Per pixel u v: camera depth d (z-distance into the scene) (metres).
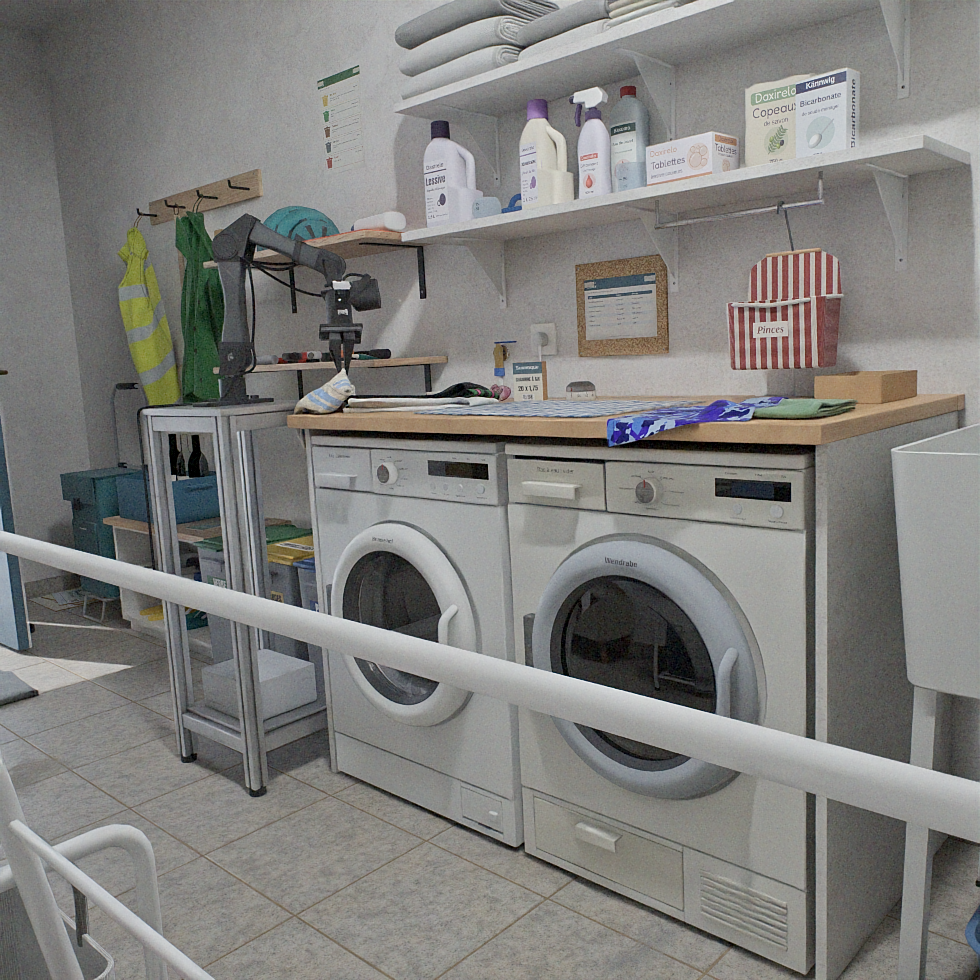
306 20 2.902
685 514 1.491
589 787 1.720
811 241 1.904
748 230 1.995
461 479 1.834
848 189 1.839
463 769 1.958
